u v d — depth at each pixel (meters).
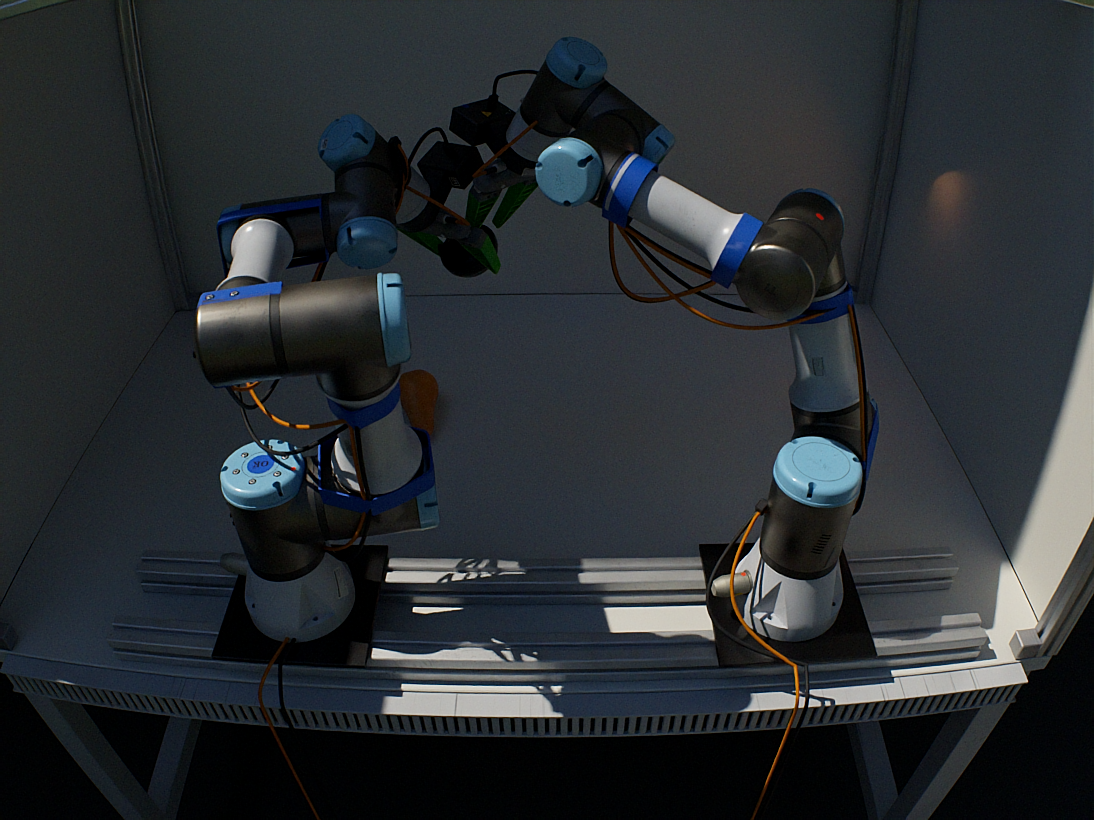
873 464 1.186
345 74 1.326
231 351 0.620
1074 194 0.837
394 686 0.891
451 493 1.146
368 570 0.969
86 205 1.193
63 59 1.057
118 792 1.130
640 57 1.316
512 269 1.559
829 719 0.890
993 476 1.077
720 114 1.374
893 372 1.378
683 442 1.231
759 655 0.866
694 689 0.889
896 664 0.894
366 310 0.633
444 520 1.103
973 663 0.891
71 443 1.174
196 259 1.532
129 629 0.897
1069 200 0.850
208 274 1.553
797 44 1.293
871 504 1.118
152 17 1.236
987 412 1.096
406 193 0.903
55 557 1.028
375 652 0.880
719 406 1.302
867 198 1.462
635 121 0.813
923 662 0.895
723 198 1.470
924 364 1.316
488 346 1.443
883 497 1.128
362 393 0.680
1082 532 0.844
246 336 0.620
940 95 1.178
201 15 1.243
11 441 1.004
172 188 1.439
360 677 0.896
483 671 0.890
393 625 0.961
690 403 1.308
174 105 1.341
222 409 1.304
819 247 0.737
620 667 0.881
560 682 0.898
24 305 1.031
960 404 1.184
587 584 0.965
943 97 1.169
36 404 1.072
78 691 0.877
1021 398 0.998
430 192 0.951
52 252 1.100
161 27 1.249
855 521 1.092
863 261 1.514
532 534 1.083
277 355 0.630
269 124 1.375
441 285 1.578
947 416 1.230
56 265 1.115
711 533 1.080
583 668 0.881
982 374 1.110
